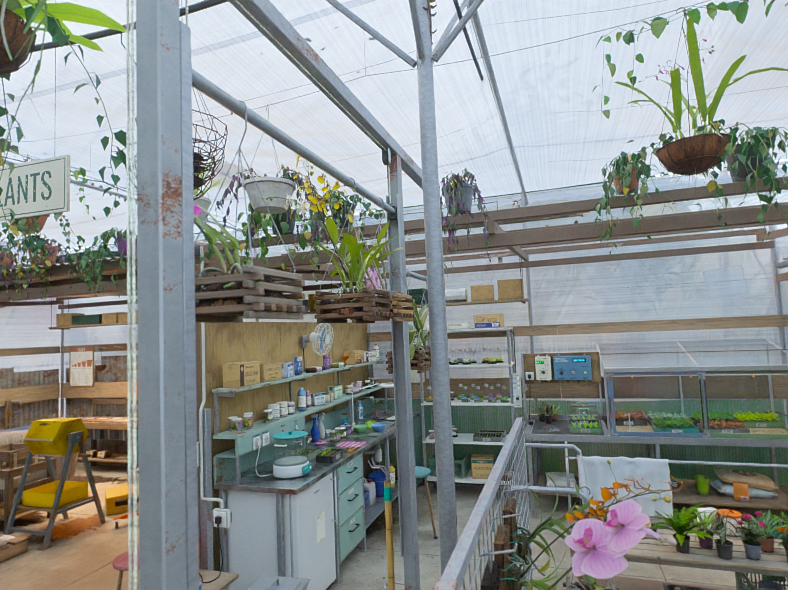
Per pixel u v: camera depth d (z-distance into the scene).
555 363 5.170
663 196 2.495
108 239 3.152
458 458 5.814
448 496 1.350
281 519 3.232
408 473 1.675
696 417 4.925
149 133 0.691
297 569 3.223
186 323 0.711
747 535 2.719
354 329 5.985
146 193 0.686
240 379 3.471
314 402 4.599
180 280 0.705
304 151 1.112
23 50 1.281
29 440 4.893
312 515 3.426
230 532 3.398
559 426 5.164
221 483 3.391
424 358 1.889
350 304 1.275
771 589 2.706
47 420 5.007
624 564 0.771
